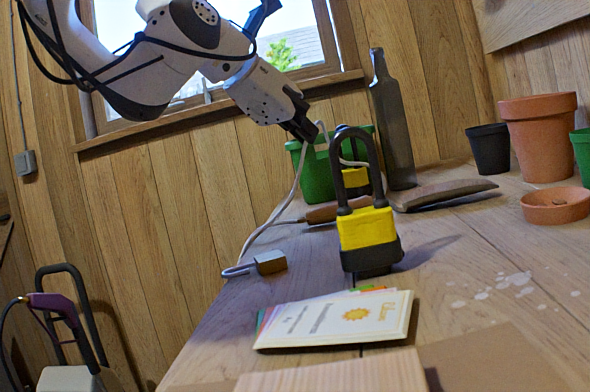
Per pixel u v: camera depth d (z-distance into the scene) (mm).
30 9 428
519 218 518
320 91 1206
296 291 463
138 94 554
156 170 1281
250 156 1253
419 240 537
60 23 458
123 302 1364
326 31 1245
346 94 1205
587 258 345
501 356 245
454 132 1198
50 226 1342
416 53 1170
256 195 1271
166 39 517
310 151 916
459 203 671
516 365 230
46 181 1319
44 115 1280
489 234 491
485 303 329
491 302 328
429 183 894
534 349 239
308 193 938
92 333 1184
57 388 1076
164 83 554
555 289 312
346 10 1162
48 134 1289
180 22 510
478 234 503
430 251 487
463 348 269
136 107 565
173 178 1281
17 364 1565
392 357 249
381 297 366
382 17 1160
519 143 676
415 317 341
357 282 449
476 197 682
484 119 1184
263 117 733
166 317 1359
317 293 444
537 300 306
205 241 1305
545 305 294
